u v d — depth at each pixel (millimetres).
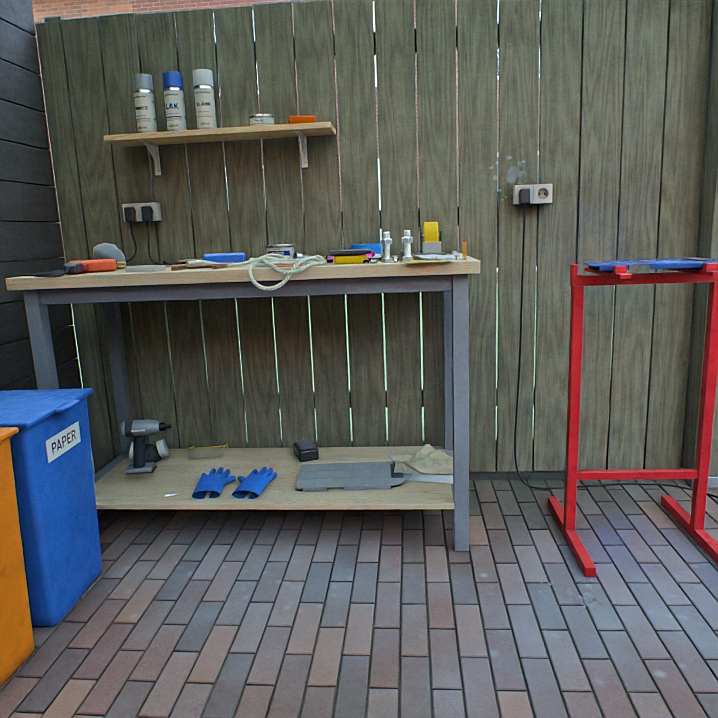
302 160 2217
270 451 2384
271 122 2100
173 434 2499
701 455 1850
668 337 2258
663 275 1749
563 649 1432
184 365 2434
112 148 2289
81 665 1442
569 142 2145
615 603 1596
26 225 2138
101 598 1714
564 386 2329
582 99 2111
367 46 2132
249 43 2161
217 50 2174
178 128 2120
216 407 2459
